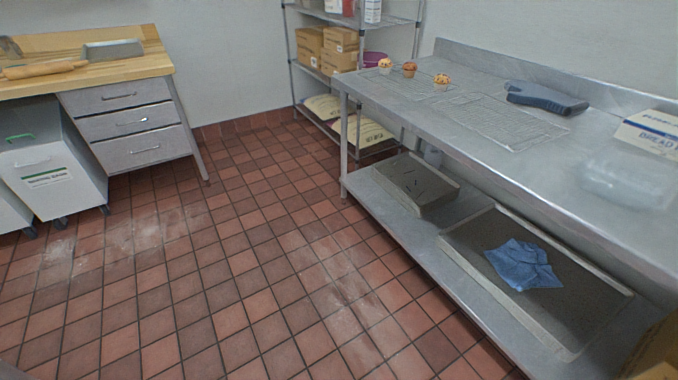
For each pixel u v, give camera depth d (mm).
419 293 1542
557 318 1130
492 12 1465
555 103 1152
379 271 1648
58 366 1284
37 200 1707
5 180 1583
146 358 1304
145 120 1734
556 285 1237
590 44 1180
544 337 1096
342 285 1580
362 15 1591
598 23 1139
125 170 1881
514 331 1152
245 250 1769
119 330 1400
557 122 1102
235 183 2273
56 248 1786
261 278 1616
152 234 1869
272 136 2843
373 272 1643
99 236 1858
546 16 1276
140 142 1822
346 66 2181
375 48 2324
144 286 1581
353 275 1628
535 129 1027
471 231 1477
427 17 1806
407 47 2029
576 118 1127
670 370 794
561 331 1092
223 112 2730
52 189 1716
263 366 1276
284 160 2516
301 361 1291
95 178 1876
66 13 1880
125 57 1746
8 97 1395
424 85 1406
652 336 1034
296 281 1601
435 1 1722
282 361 1291
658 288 1255
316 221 1951
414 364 1280
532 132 1044
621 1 1067
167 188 2228
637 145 964
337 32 2076
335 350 1327
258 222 1947
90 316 1454
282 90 2911
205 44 2361
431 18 1784
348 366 1276
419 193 1666
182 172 2387
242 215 1999
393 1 2001
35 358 1308
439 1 1699
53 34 1867
